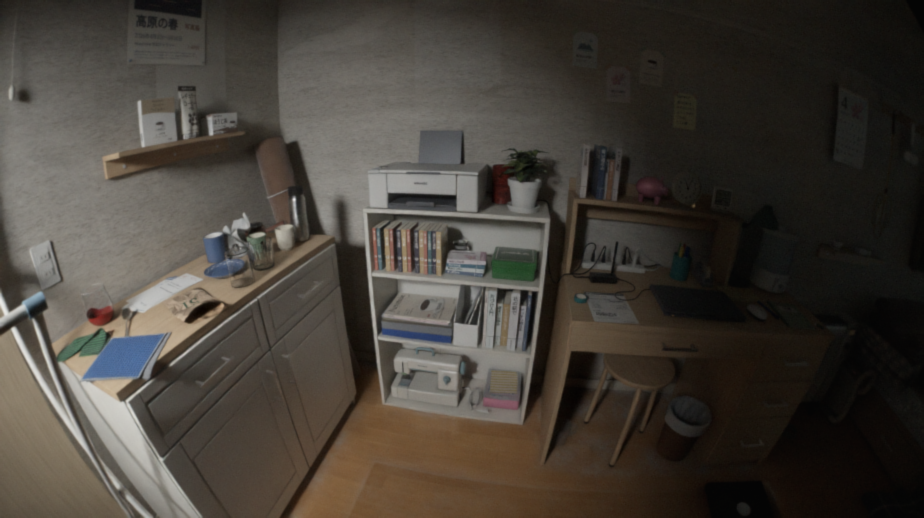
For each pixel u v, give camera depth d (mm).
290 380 1138
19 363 485
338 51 1428
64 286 669
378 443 1492
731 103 1156
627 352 1082
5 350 445
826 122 1026
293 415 1164
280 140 1447
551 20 1215
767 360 976
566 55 1261
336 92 1505
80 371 546
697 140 1259
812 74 968
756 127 1159
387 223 1485
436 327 1515
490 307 1425
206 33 1029
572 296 1217
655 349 1057
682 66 1159
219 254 1141
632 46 1182
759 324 988
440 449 1471
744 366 1072
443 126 1479
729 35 1042
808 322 954
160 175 993
